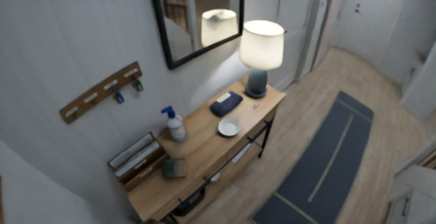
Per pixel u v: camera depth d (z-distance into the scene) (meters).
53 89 0.380
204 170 0.728
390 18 1.982
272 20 1.054
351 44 3.034
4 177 0.208
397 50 2.148
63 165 0.512
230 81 1.097
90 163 0.622
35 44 0.272
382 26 2.229
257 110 0.944
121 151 0.663
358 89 2.284
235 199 1.385
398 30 1.920
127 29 0.481
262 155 1.656
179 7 0.554
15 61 0.238
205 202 1.194
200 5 0.609
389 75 2.550
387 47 2.302
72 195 0.574
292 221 1.210
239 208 1.330
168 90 0.769
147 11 0.493
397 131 1.690
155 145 0.702
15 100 0.278
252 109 0.950
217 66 0.926
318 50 2.233
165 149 0.800
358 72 2.610
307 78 2.444
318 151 1.633
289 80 2.238
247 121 0.896
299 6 1.373
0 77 0.209
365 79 2.472
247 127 0.871
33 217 0.248
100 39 0.431
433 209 0.436
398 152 1.478
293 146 1.701
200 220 1.270
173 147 0.807
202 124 0.893
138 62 0.583
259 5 0.875
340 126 1.824
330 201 1.275
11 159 0.278
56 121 0.430
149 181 0.692
